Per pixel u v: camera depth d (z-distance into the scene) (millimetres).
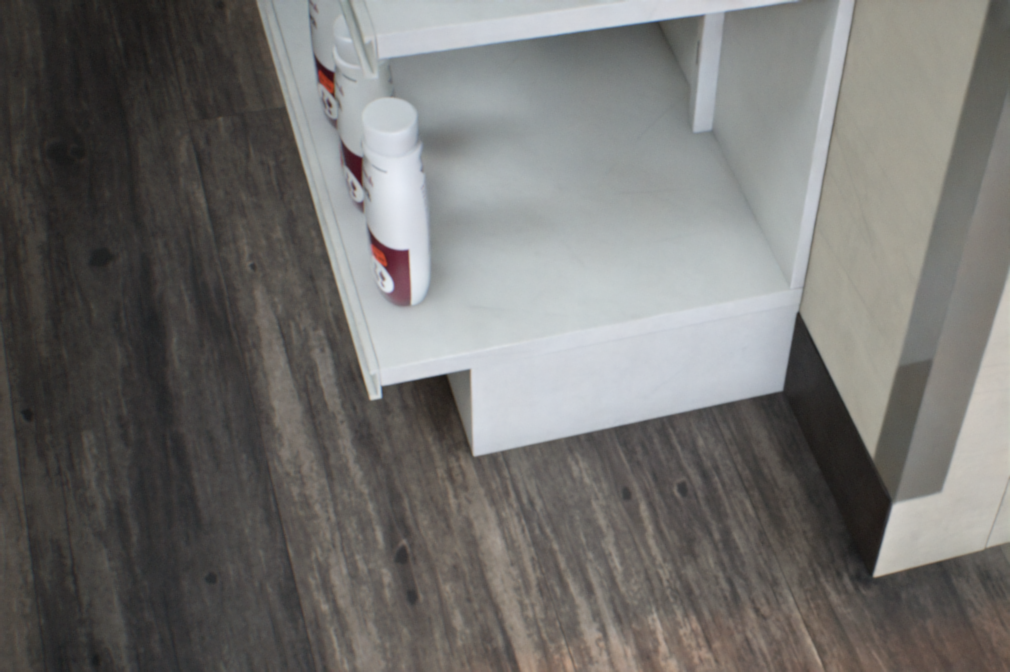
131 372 1450
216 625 1306
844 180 1293
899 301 1240
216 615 1311
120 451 1397
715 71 1480
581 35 1595
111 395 1432
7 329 1464
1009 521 1415
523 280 1390
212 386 1450
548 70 1558
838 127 1283
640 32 1607
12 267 1508
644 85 1560
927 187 1156
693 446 1469
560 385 1406
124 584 1319
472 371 1354
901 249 1218
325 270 1548
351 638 1312
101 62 1688
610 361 1405
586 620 1346
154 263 1530
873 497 1359
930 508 1354
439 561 1365
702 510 1427
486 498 1409
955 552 1422
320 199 1422
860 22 1207
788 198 1377
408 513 1391
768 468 1463
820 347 1415
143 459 1395
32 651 1274
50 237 1535
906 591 1399
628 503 1423
